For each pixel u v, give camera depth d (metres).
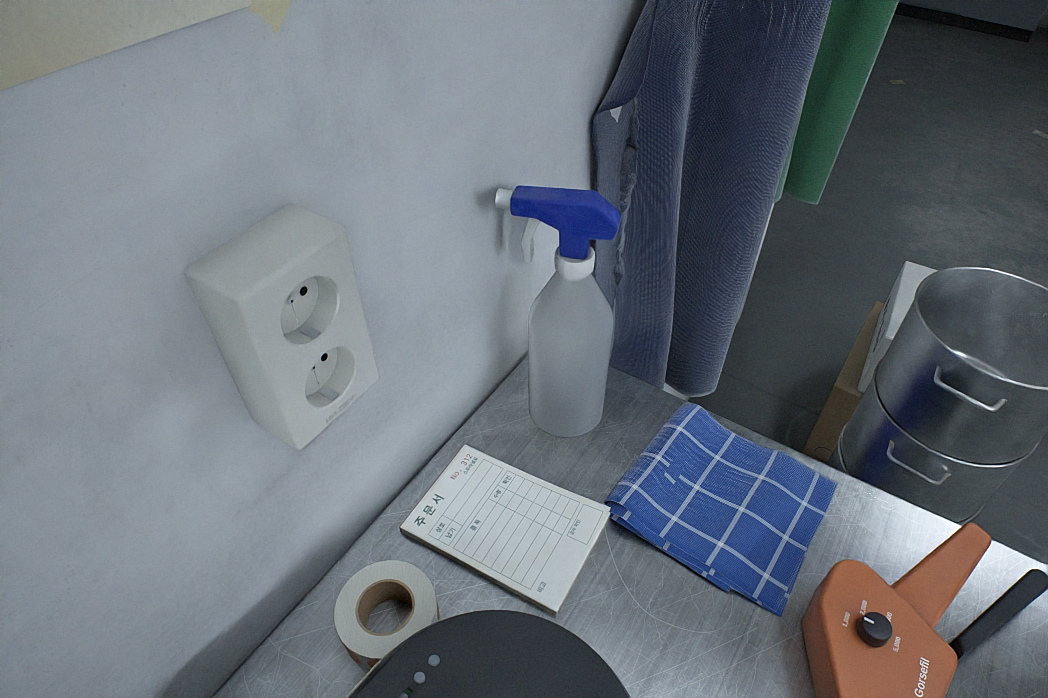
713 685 0.475
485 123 0.489
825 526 0.567
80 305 0.283
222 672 0.477
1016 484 1.590
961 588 0.525
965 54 3.571
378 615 0.512
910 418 1.015
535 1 0.480
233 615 0.463
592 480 0.601
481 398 0.672
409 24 0.384
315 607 0.516
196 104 0.293
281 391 0.354
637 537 0.560
